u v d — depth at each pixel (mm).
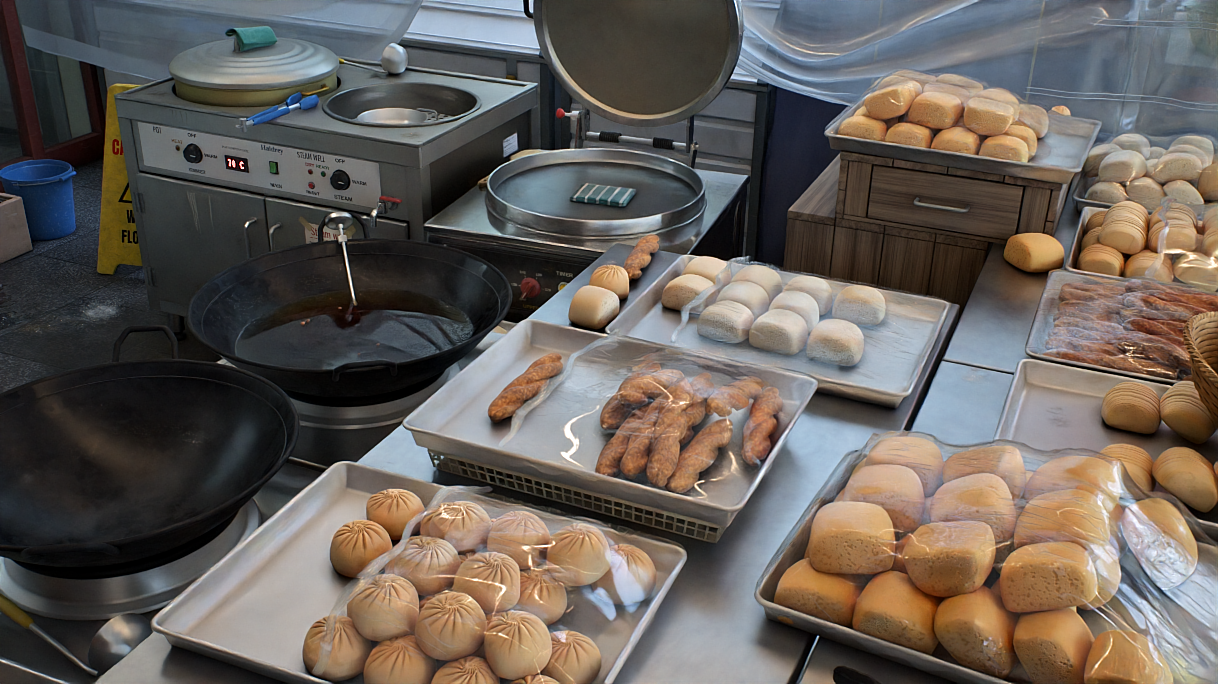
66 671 1704
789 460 1910
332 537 1705
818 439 1968
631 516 1759
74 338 3786
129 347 3738
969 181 2699
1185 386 1986
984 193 2696
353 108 3568
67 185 4464
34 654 1734
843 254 2892
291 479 2137
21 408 2039
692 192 3210
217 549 1901
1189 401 1955
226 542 1920
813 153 3959
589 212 3065
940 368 2194
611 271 2415
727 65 3225
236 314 2459
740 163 4064
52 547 1591
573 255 2912
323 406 2302
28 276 4193
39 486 1986
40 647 1747
